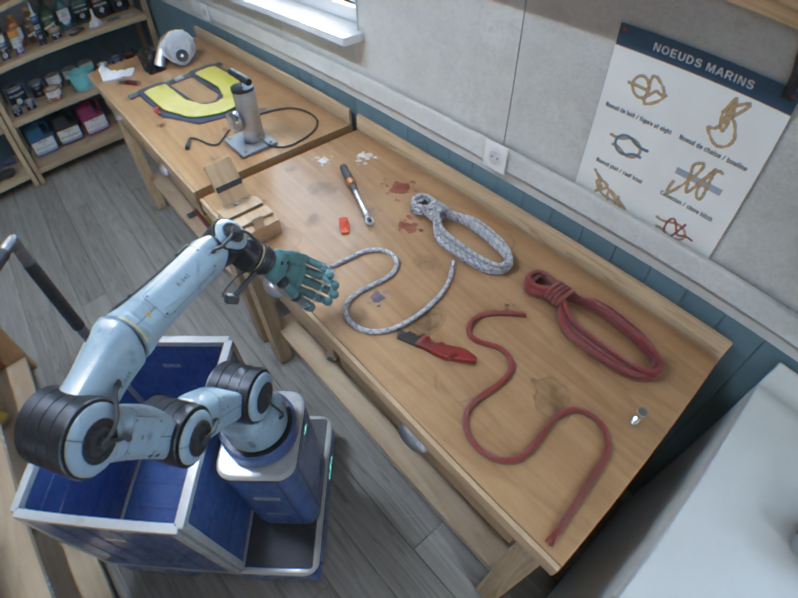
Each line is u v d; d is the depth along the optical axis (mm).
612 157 1011
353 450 1815
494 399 961
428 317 1107
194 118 1768
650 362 1020
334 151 1601
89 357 582
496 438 904
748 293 899
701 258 951
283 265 942
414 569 1531
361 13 1398
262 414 1034
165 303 691
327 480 1581
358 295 1154
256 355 2114
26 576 1035
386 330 1068
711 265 938
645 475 1491
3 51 2480
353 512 1659
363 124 1654
